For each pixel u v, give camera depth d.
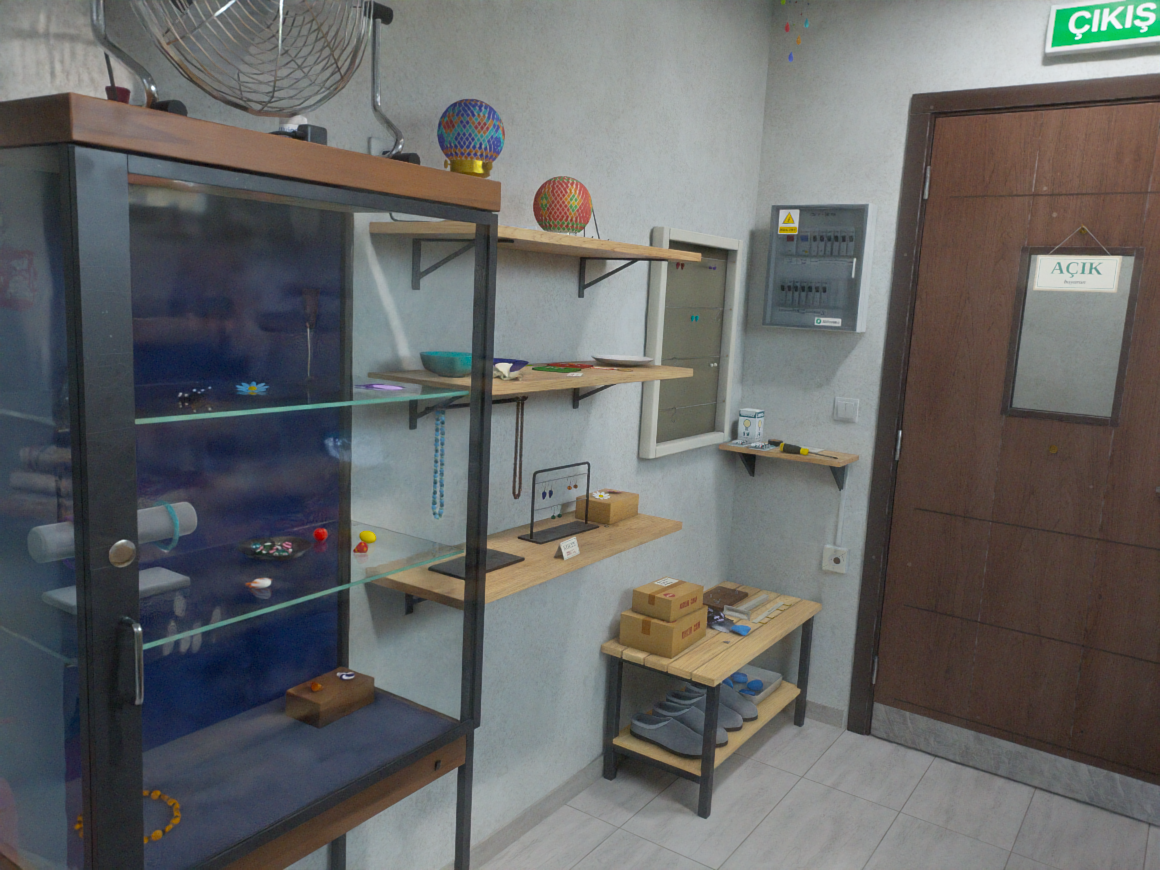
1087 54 2.676
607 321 2.584
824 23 3.091
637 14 2.508
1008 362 2.871
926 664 3.113
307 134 1.287
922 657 3.119
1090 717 2.847
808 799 2.816
